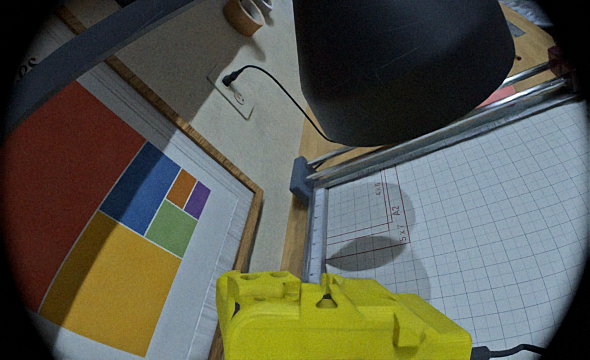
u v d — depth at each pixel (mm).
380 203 402
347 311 60
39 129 227
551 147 287
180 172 362
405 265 319
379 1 112
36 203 209
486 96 125
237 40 630
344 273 364
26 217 198
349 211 429
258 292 73
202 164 398
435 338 61
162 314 276
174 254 314
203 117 447
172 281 300
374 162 466
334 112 154
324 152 633
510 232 266
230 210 417
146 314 262
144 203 304
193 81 454
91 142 271
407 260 322
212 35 548
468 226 300
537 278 224
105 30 65
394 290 308
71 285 214
